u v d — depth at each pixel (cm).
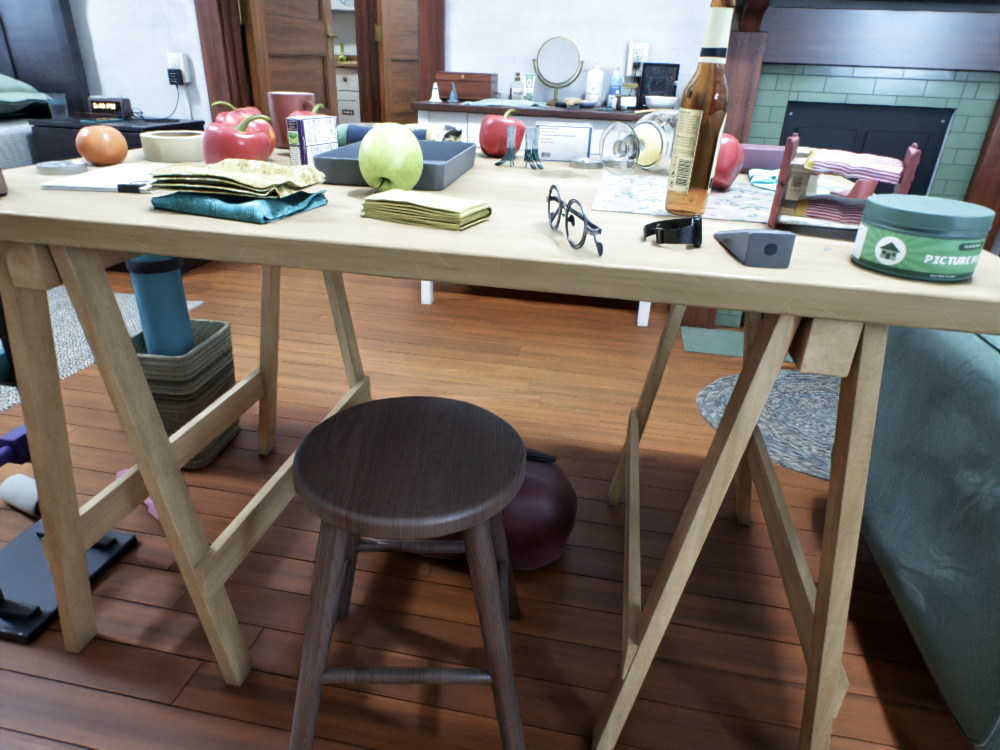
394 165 74.9
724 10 64.8
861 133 214.4
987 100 202.3
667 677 103.8
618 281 55.5
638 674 82.2
